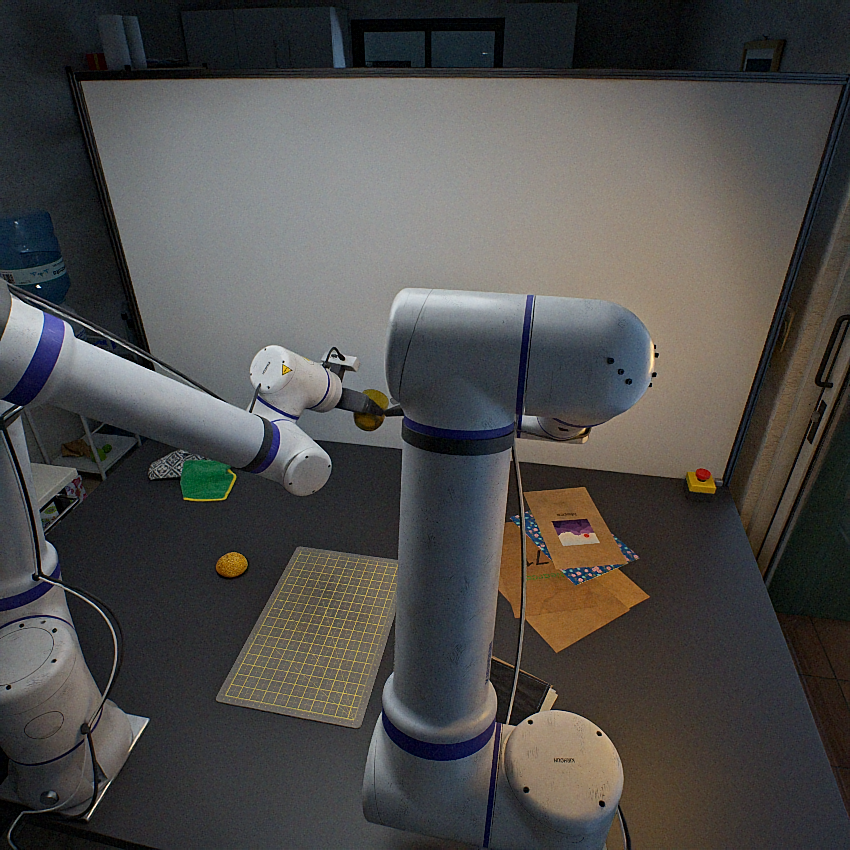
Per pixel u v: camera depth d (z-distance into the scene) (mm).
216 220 1644
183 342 1876
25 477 947
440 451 652
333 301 1705
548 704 1165
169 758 1075
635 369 603
